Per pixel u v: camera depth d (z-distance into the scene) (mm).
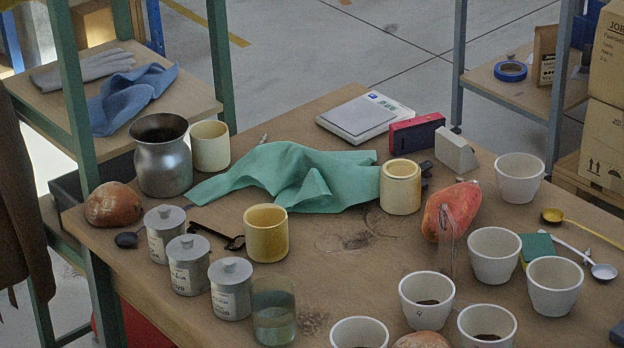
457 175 2205
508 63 3915
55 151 4036
